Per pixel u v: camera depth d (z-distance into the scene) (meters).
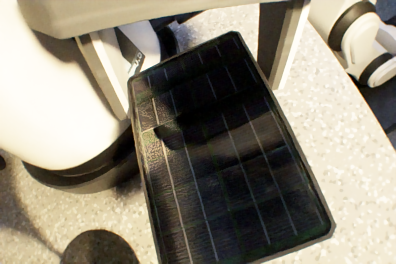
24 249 0.204
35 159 0.164
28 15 0.073
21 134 0.137
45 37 0.112
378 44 0.765
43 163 0.169
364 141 0.155
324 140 0.164
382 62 0.742
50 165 0.173
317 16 0.555
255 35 0.214
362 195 0.143
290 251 0.075
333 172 0.154
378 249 0.129
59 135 0.148
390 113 0.834
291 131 0.091
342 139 0.160
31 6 0.067
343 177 0.151
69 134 0.151
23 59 0.109
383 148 0.149
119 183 0.195
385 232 0.131
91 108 0.148
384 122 0.830
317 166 0.159
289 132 0.091
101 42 0.088
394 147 0.936
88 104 0.146
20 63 0.109
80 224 0.196
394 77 0.875
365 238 0.134
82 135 0.156
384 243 0.129
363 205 0.141
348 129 0.161
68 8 0.065
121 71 0.118
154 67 0.126
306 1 0.090
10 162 0.253
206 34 0.231
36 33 0.108
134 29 0.162
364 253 0.131
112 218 0.189
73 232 0.195
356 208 0.142
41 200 0.218
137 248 0.174
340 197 0.147
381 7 1.191
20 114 0.126
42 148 0.152
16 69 0.109
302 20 0.098
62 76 0.127
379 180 0.143
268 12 0.111
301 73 0.187
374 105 0.864
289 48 0.111
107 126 0.163
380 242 0.130
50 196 0.217
